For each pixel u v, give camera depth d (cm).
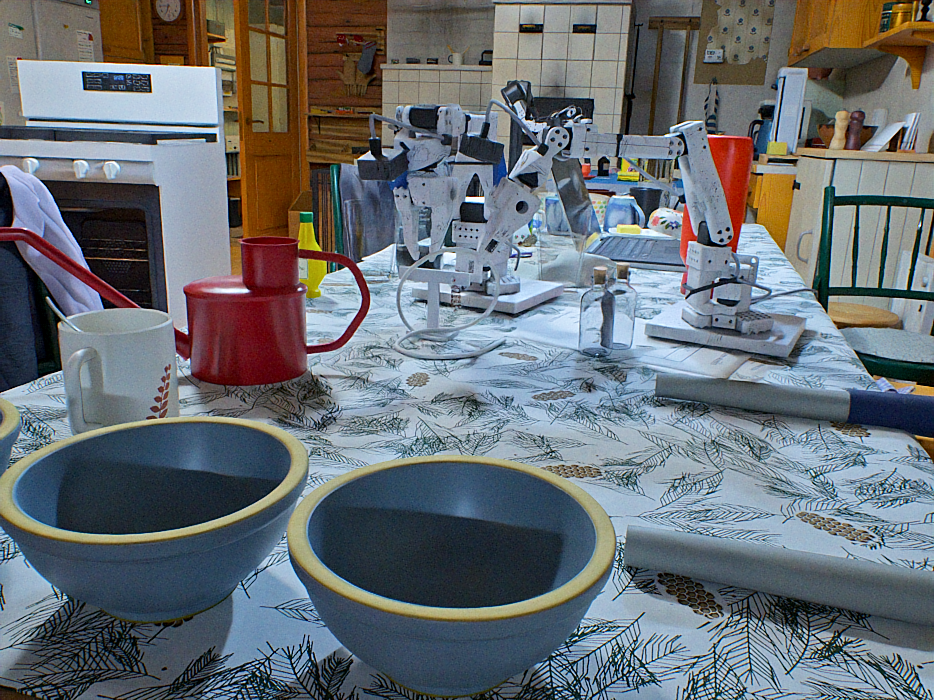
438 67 542.0
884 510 53.1
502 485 41.9
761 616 41.2
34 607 39.6
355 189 235.8
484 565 41.2
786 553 42.3
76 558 33.2
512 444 62.5
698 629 39.9
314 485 54.1
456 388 75.4
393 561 40.8
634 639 38.9
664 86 526.8
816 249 280.4
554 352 89.4
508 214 85.5
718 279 95.2
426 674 30.8
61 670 35.2
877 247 275.0
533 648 30.9
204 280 76.1
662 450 62.5
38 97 295.6
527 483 41.1
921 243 271.4
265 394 71.8
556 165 153.5
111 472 44.7
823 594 41.2
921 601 39.8
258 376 73.9
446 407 70.3
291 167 591.3
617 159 469.9
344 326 97.5
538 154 85.5
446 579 40.6
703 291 92.1
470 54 551.0
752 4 501.6
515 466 41.7
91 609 39.6
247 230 535.1
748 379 82.0
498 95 475.9
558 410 70.8
